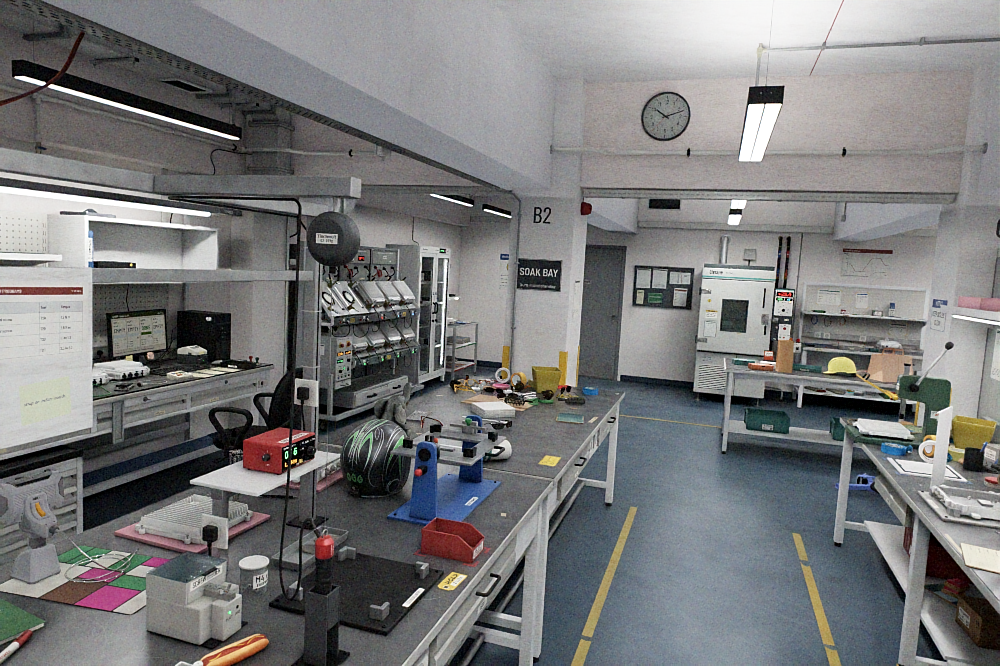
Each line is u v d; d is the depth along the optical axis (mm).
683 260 10017
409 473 2732
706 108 4689
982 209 4101
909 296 9042
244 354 5949
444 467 2837
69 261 4195
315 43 2063
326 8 2103
